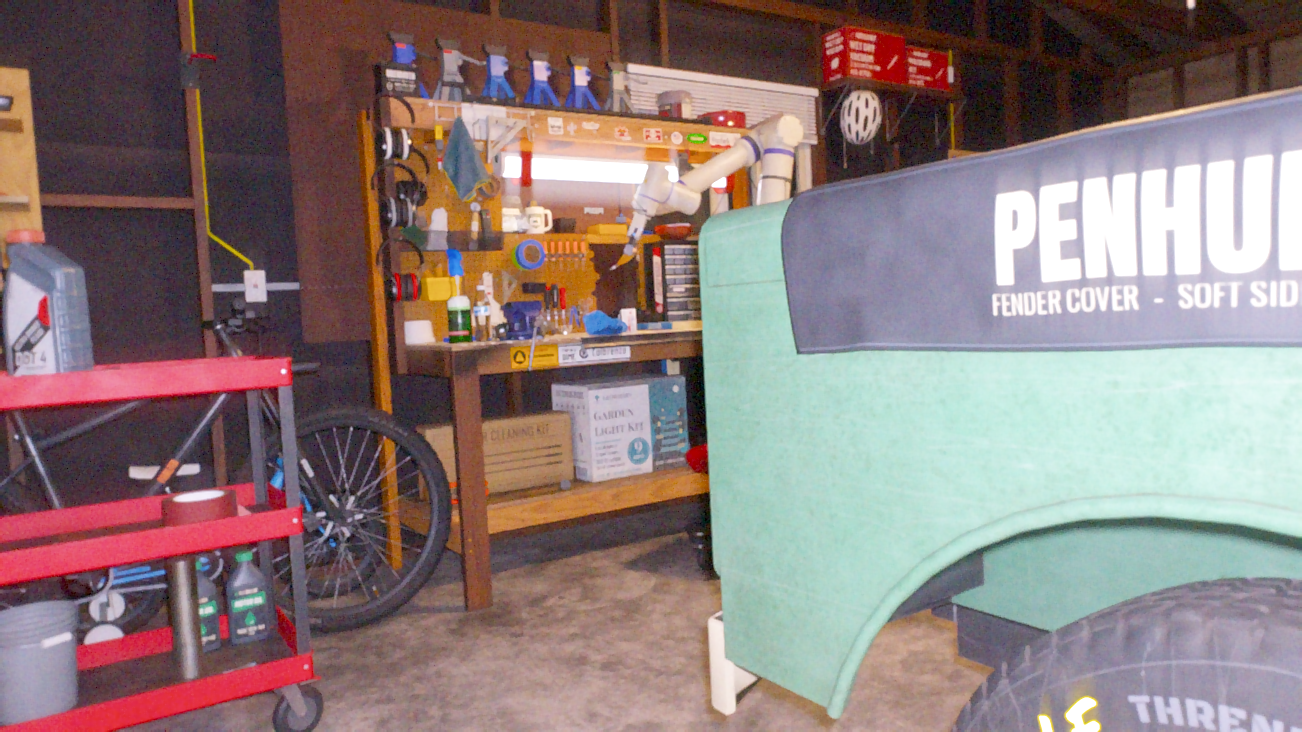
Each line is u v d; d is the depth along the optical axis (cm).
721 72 464.4
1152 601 80.6
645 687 229.2
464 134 333.4
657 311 407.3
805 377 101.3
